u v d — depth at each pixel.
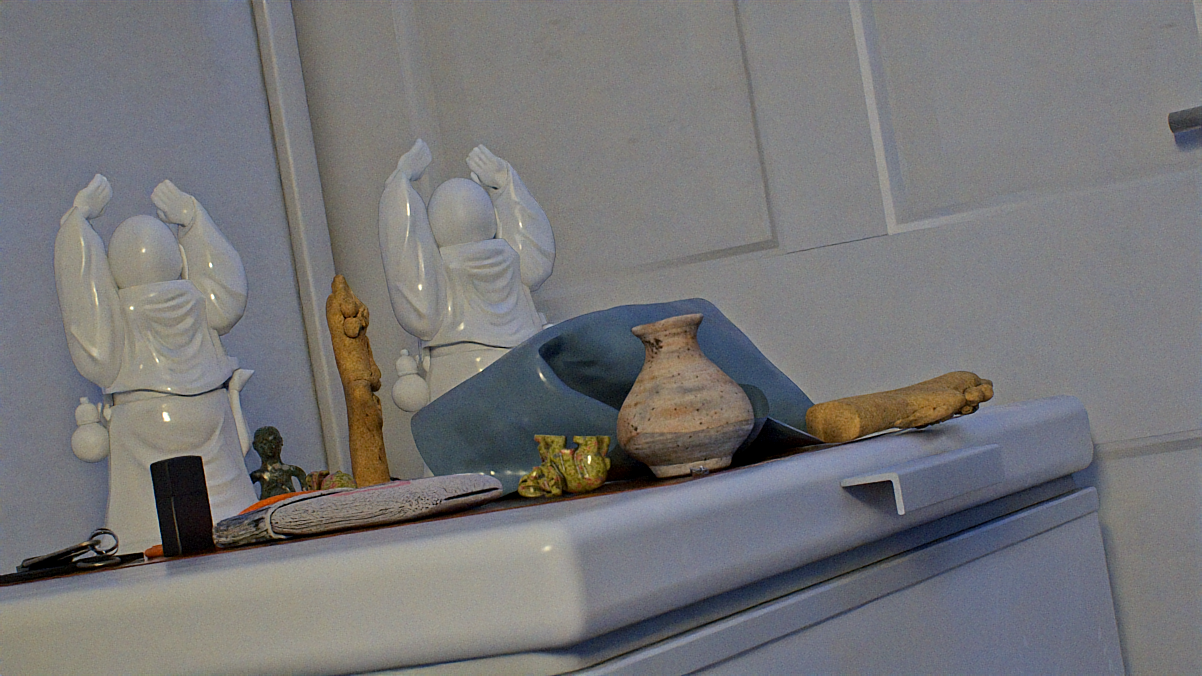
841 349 2.246
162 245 1.796
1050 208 2.163
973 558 1.751
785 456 1.581
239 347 2.304
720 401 1.495
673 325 1.507
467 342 1.898
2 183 2.046
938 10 2.199
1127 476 2.158
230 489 1.801
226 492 1.799
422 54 2.415
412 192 1.897
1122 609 2.158
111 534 1.660
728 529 1.393
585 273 2.356
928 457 1.672
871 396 1.689
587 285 2.345
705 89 2.292
